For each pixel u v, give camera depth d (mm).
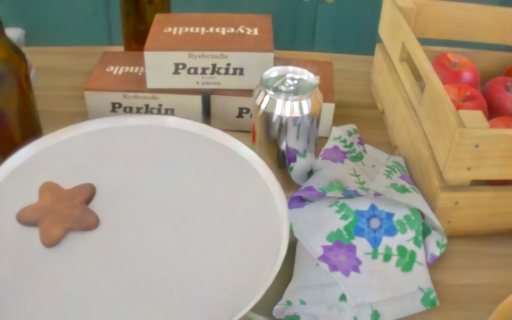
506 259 520
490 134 446
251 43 597
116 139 493
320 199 550
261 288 368
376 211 496
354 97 725
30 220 402
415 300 468
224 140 493
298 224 487
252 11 1833
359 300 440
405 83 586
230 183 456
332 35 1888
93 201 432
